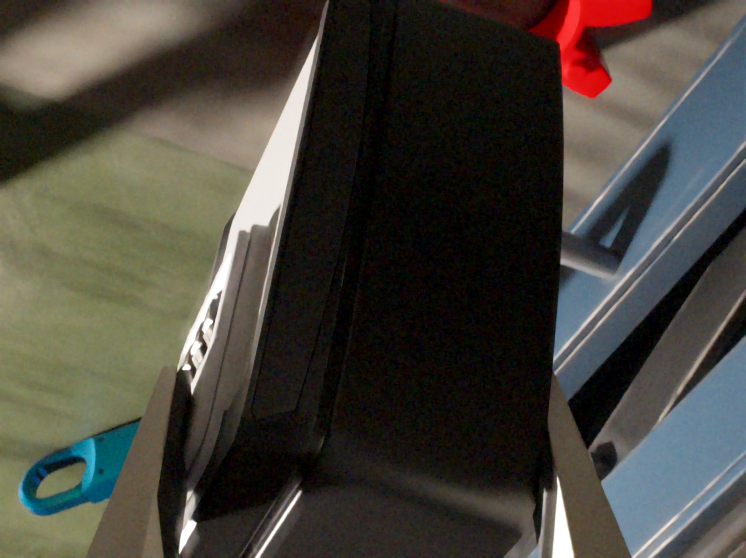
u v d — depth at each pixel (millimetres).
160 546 222
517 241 247
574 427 230
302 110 263
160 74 420
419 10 281
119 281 475
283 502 228
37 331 486
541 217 253
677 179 438
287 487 225
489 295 239
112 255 467
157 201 454
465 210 247
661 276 448
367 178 247
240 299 250
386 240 238
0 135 429
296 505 225
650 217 444
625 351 525
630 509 412
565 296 473
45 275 469
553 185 259
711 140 428
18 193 445
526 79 277
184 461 237
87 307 482
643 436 456
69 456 526
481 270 241
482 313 236
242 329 246
